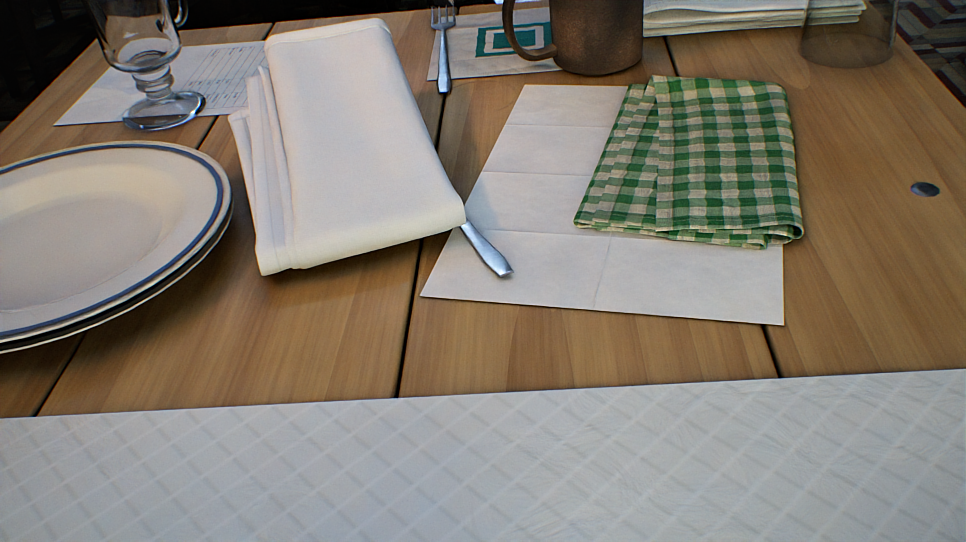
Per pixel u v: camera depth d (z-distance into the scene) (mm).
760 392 440
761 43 784
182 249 549
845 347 463
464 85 772
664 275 525
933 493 382
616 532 381
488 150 673
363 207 559
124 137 753
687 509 387
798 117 668
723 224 547
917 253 521
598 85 747
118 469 439
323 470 426
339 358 494
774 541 370
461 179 642
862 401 429
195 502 417
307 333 515
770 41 785
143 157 658
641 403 442
